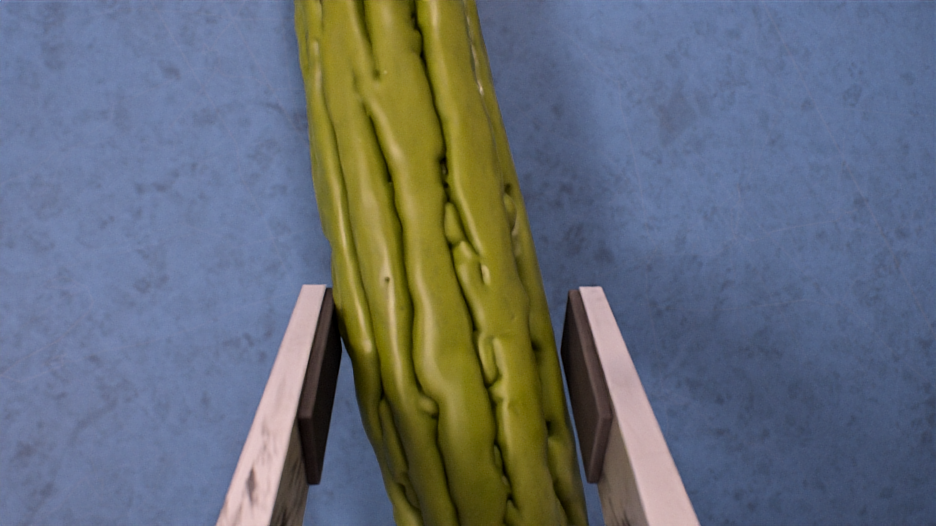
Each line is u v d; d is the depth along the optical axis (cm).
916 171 17.3
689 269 16.1
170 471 14.0
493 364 11.5
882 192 17.1
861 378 16.9
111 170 14.0
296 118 14.6
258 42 14.6
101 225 13.9
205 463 14.1
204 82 14.3
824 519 16.6
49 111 13.8
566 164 15.7
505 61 15.5
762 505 16.3
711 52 16.4
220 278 14.3
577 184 15.7
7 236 13.6
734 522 16.2
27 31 13.8
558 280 15.6
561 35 15.7
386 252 11.3
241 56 14.5
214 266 14.3
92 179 13.9
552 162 15.6
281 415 10.1
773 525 16.3
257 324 14.4
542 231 15.5
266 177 14.5
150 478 13.9
